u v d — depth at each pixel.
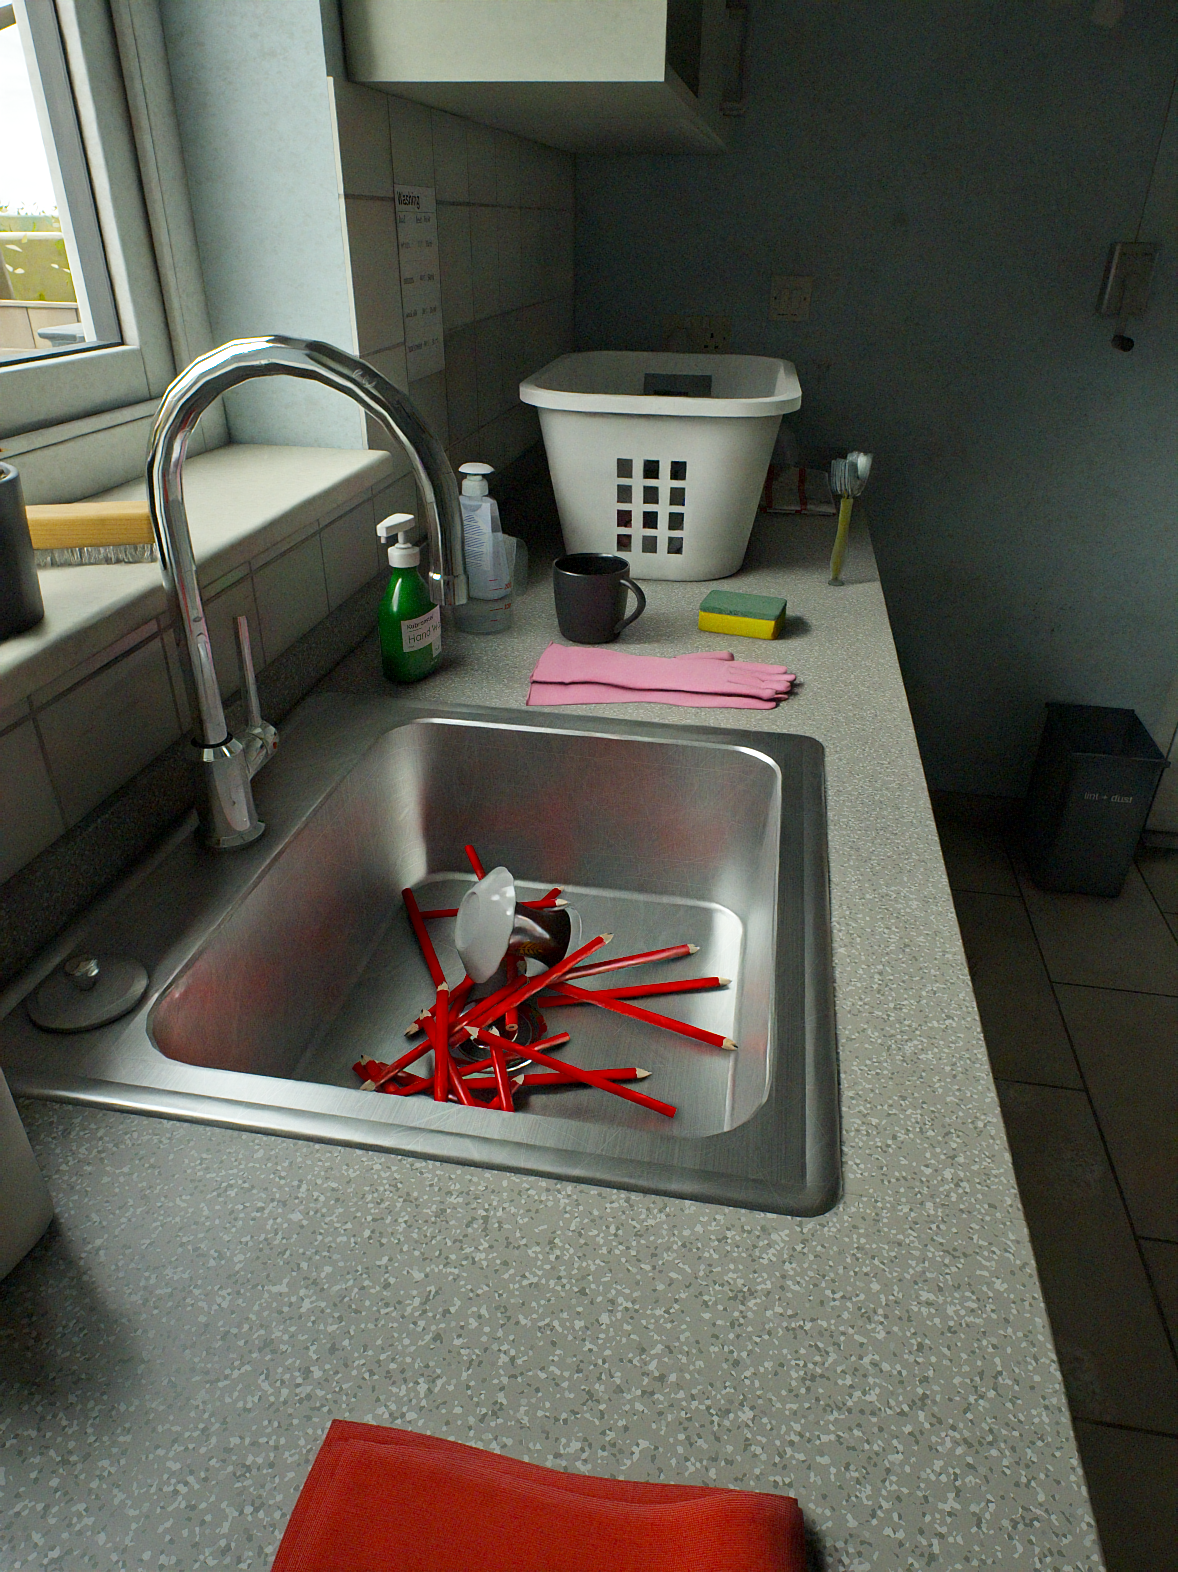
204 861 0.747
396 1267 0.464
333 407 1.119
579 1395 0.415
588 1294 0.454
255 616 0.920
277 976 0.762
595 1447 0.397
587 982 0.897
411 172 1.182
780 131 1.943
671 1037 0.838
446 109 1.245
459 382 1.433
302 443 1.145
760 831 0.929
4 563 0.600
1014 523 2.220
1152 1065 1.842
